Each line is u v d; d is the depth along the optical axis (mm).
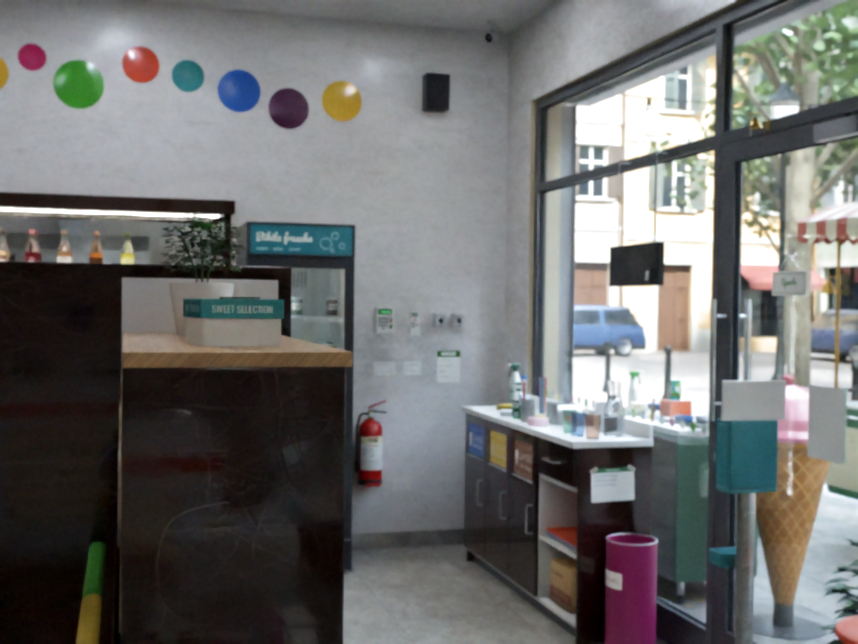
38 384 2568
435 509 6685
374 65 6514
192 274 2663
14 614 2565
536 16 6297
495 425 5766
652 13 4908
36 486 2572
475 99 6698
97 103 6074
